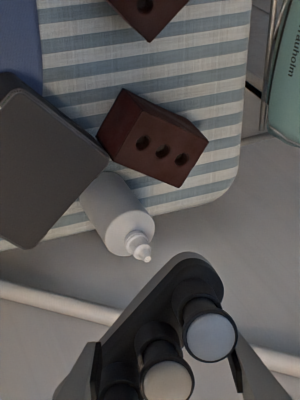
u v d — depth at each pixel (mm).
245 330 592
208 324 235
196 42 609
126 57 590
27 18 539
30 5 536
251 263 671
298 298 627
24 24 541
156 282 291
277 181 802
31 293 619
